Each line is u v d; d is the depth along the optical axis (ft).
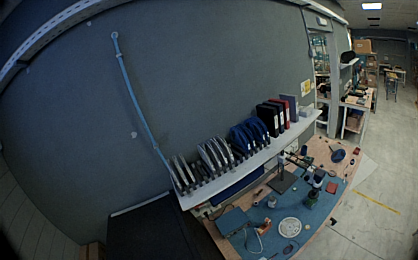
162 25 1.911
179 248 1.379
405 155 2.846
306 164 3.939
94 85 1.630
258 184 4.051
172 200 2.317
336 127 7.269
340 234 2.648
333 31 4.923
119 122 1.966
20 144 0.758
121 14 1.520
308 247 2.913
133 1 1.532
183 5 1.951
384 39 10.661
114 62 1.715
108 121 1.868
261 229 2.289
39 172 1.090
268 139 2.592
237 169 2.290
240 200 3.688
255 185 4.009
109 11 1.393
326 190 2.813
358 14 6.838
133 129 2.106
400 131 4.254
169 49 2.085
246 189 3.846
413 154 2.316
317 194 2.617
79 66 1.411
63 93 1.341
